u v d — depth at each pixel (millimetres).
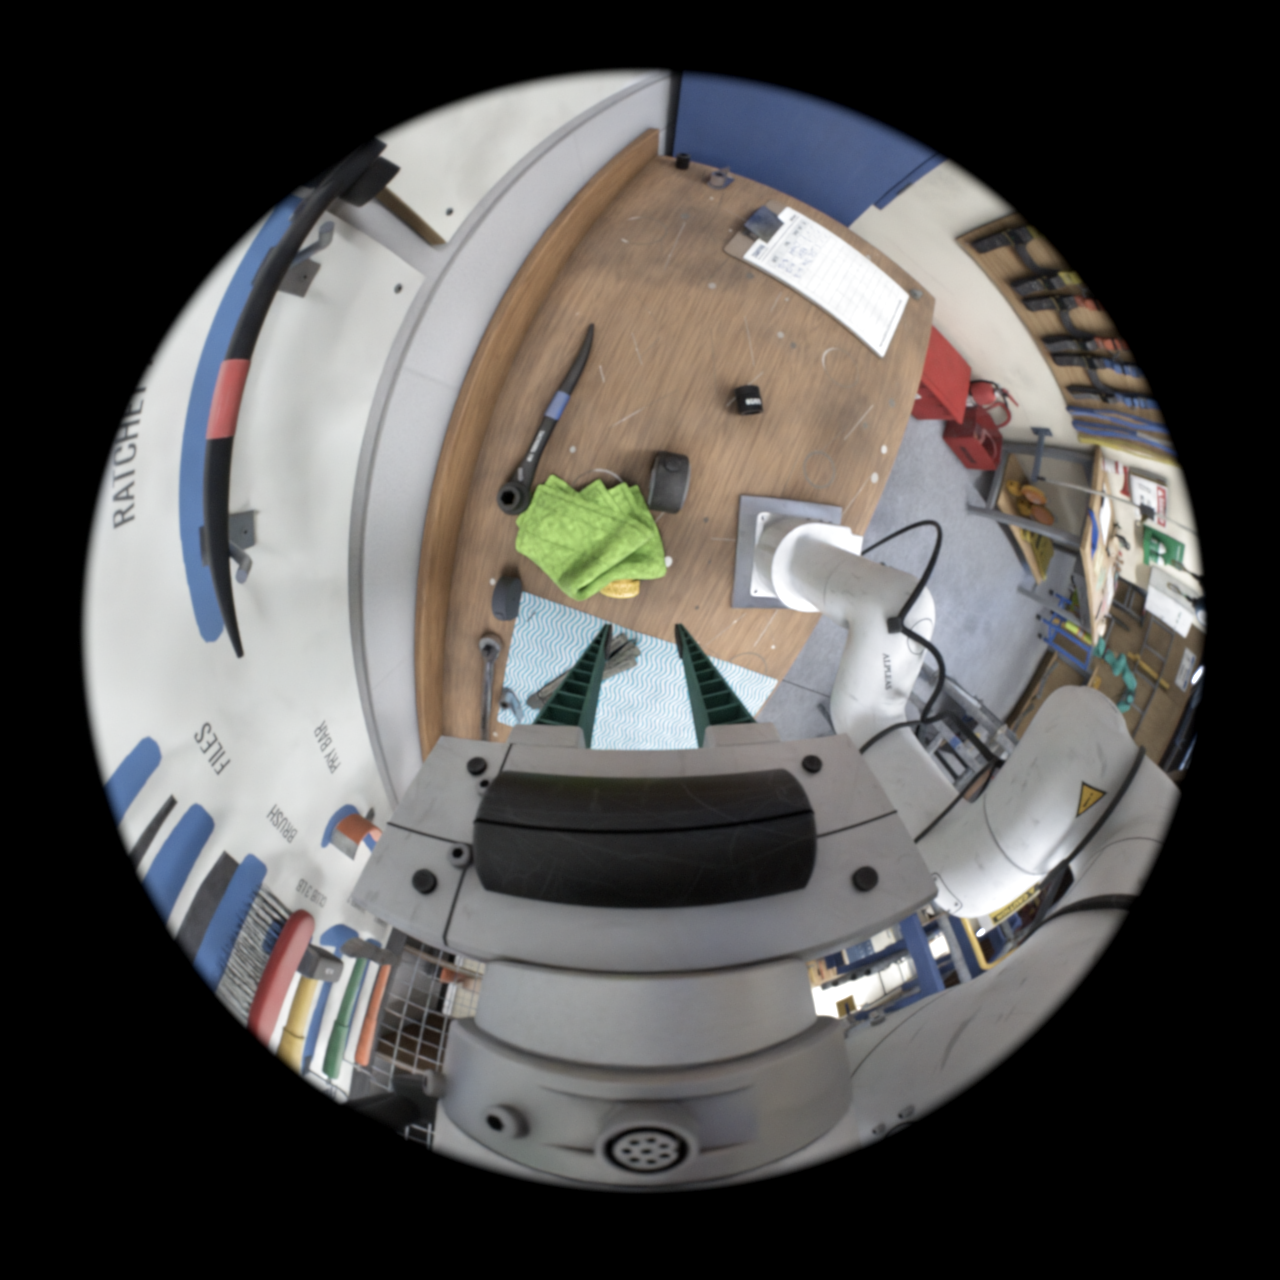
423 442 276
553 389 354
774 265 241
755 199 161
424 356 193
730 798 55
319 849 188
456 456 334
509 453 392
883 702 224
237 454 58
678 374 347
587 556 423
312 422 109
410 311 135
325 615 202
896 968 1793
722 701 132
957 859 92
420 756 551
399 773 457
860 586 237
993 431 796
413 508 318
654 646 524
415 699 486
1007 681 1786
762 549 416
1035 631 1544
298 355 62
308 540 155
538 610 496
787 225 187
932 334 572
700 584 481
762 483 413
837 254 204
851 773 72
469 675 553
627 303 294
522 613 498
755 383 348
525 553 443
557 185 105
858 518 428
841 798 65
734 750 85
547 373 342
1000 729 735
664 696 568
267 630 130
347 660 251
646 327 314
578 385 353
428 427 270
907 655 202
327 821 215
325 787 219
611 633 201
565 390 338
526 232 157
